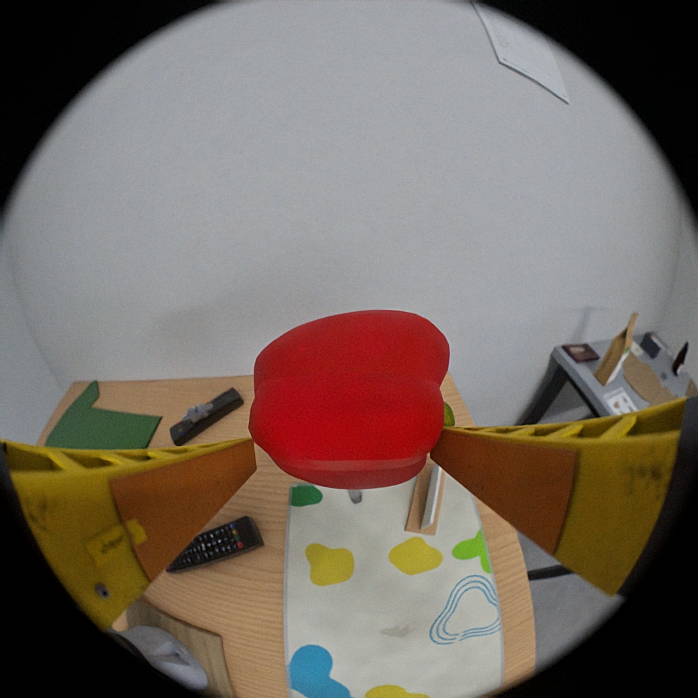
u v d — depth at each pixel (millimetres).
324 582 167
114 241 254
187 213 266
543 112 126
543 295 382
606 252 286
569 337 460
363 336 76
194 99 133
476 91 144
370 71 145
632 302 368
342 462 64
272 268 344
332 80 157
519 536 601
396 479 78
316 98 178
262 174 250
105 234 237
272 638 94
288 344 80
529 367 520
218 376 483
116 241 256
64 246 199
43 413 346
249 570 174
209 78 111
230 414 391
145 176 200
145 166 187
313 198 281
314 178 262
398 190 277
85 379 482
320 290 374
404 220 306
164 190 229
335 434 61
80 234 207
